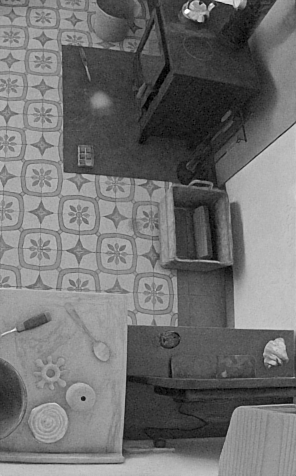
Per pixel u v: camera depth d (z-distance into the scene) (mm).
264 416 604
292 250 1563
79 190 2238
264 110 1691
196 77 1561
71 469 1047
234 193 2068
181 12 1564
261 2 1263
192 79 1605
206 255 2041
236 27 1458
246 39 1502
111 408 1180
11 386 1144
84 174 2251
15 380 1126
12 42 2384
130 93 2327
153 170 2254
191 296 2156
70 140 2277
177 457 1163
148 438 1455
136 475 977
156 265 2180
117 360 1199
